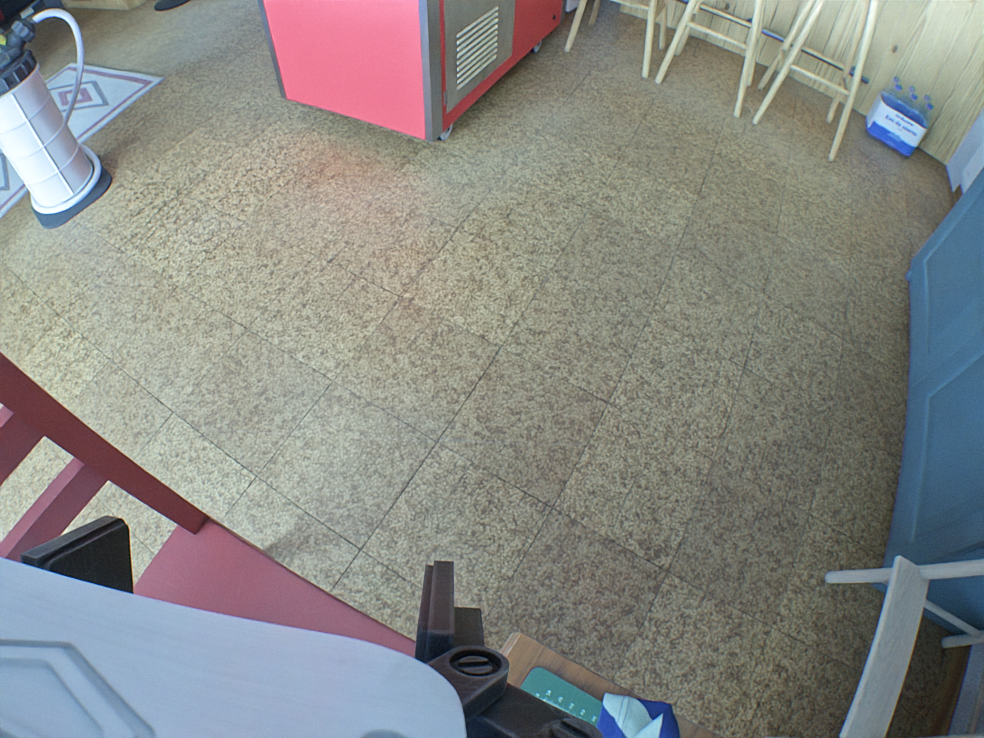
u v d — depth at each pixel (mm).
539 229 1543
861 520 996
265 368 1372
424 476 1193
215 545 696
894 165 1661
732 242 1472
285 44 1617
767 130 1772
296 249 1577
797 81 1992
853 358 1225
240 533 1154
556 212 1575
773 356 1258
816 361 1235
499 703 80
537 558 1074
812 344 1263
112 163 1940
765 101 1697
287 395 1327
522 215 1577
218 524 713
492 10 1514
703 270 1423
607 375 1280
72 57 2660
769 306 1341
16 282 1650
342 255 1547
